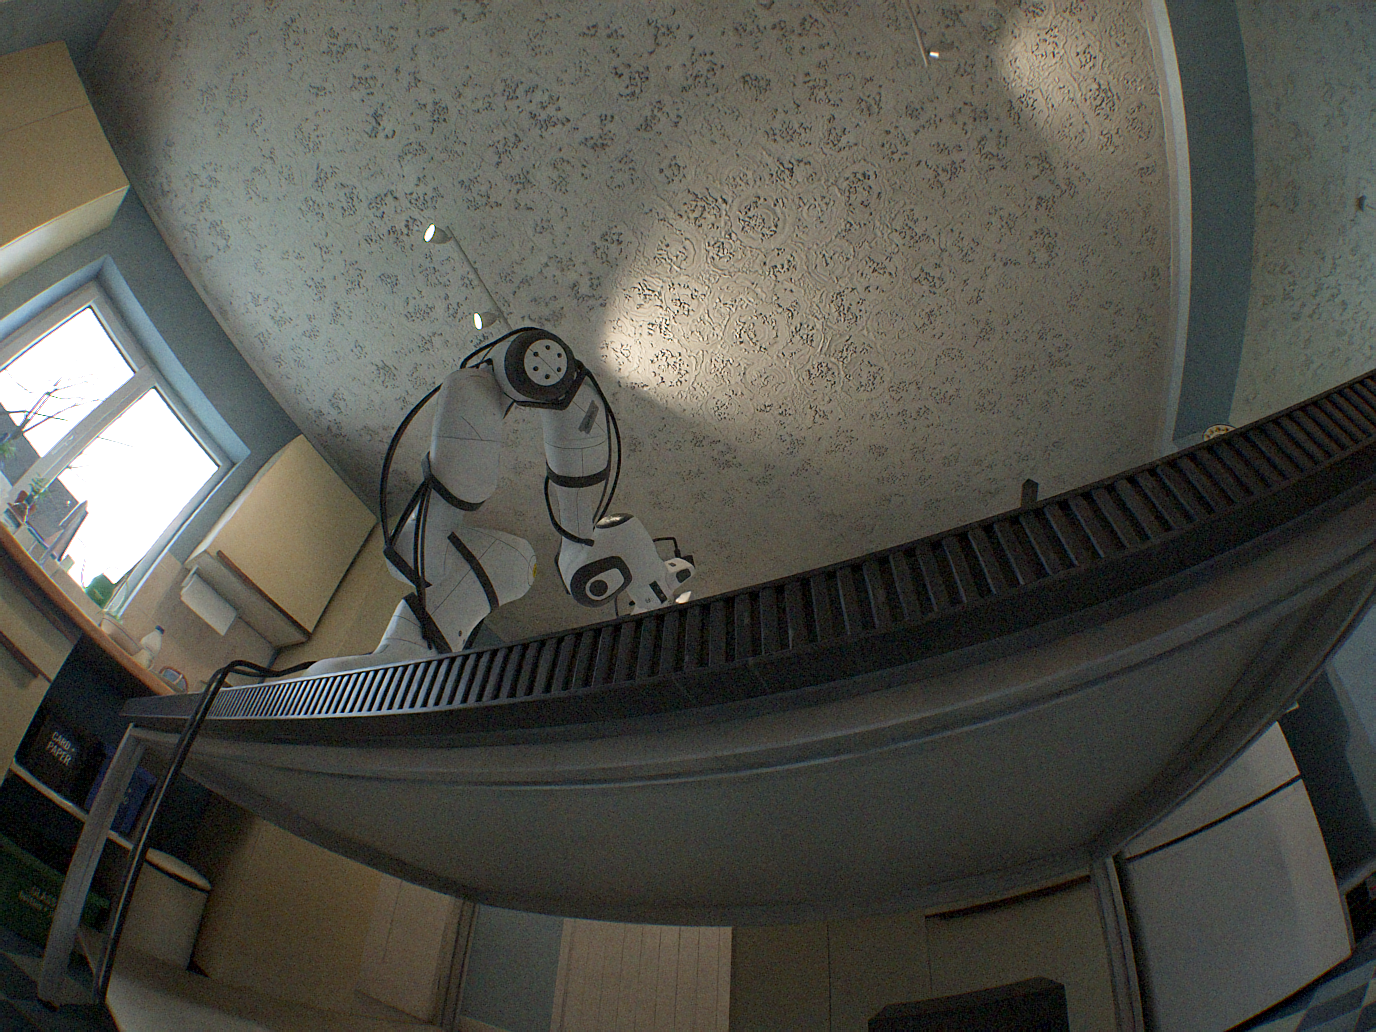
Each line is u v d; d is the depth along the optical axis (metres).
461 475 0.725
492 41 1.199
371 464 2.347
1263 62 0.791
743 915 1.057
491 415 0.746
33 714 0.541
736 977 1.214
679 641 0.246
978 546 0.206
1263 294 1.424
